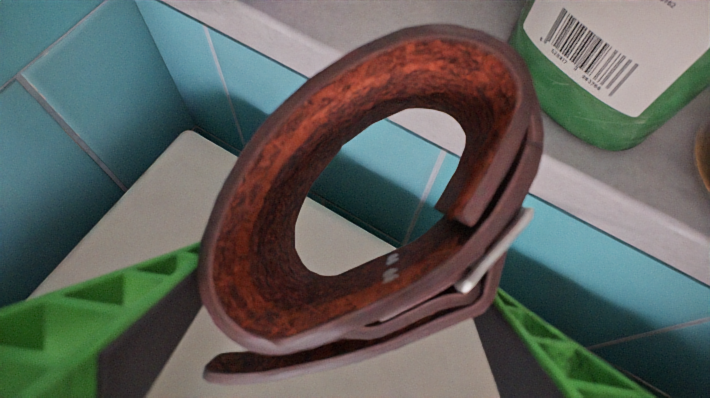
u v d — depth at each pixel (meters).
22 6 0.227
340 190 0.349
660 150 0.206
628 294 0.251
